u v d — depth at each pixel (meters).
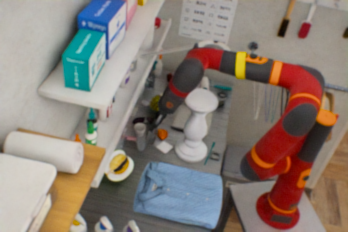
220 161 1.969
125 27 1.319
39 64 1.059
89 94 1.091
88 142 1.375
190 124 1.838
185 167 1.910
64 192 0.887
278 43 2.249
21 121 1.030
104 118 1.518
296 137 1.312
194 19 2.254
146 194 1.740
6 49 0.878
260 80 1.382
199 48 1.413
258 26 2.206
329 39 2.173
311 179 2.904
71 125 1.434
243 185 1.930
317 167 2.814
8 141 0.886
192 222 1.670
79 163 0.935
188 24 2.282
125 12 1.275
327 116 1.437
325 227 2.788
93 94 1.093
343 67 2.265
